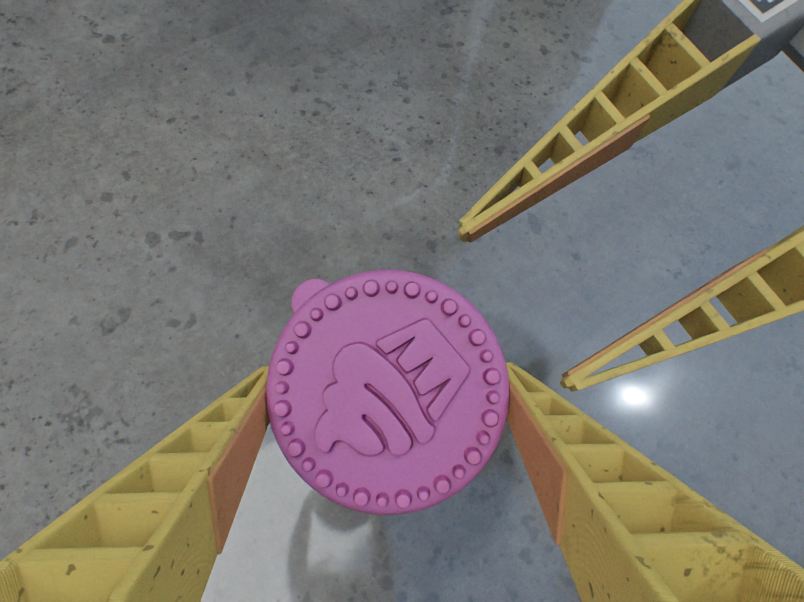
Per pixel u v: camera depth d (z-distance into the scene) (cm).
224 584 30.1
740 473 36.9
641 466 9.5
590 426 11.0
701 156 51.0
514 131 49.4
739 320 14.0
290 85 48.5
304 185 43.6
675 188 48.6
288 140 45.5
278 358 13.2
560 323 40.6
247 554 30.9
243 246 40.2
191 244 39.8
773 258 12.6
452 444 13.0
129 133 43.8
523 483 34.7
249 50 49.9
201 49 49.2
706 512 8.0
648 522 8.8
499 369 13.1
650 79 14.0
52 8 49.3
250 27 51.4
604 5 60.4
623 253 44.4
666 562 7.3
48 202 39.9
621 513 8.7
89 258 38.2
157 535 7.5
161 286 37.9
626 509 8.7
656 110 14.0
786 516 35.9
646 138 51.2
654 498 8.7
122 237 39.3
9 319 35.5
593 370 12.9
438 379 12.8
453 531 32.9
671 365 40.1
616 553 7.4
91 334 35.7
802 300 12.4
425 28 54.6
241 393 13.3
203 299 37.9
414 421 12.7
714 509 8.0
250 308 38.0
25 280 36.9
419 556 32.0
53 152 42.0
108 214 40.1
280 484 32.9
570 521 9.3
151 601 7.0
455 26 55.3
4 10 48.4
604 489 8.6
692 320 13.5
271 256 40.1
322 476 12.7
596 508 8.1
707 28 14.9
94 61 46.9
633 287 43.0
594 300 41.9
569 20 58.2
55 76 45.6
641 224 46.1
